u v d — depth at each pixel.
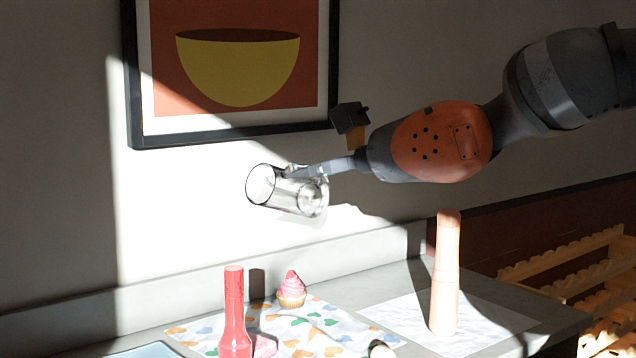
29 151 1.152
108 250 1.274
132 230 1.297
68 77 1.170
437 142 0.982
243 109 1.388
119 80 1.227
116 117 1.236
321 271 1.593
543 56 0.892
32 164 1.159
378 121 1.650
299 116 1.481
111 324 1.281
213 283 1.409
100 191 1.243
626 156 2.455
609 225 2.469
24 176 1.154
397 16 1.626
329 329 1.341
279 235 1.522
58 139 1.178
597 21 2.174
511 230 2.086
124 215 1.281
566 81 0.871
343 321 1.379
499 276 1.769
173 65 1.274
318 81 1.496
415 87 1.708
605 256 2.493
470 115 0.970
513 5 1.893
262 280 1.488
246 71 1.376
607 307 1.884
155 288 1.326
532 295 1.534
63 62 1.160
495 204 2.010
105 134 1.229
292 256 1.529
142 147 1.279
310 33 1.459
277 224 1.513
